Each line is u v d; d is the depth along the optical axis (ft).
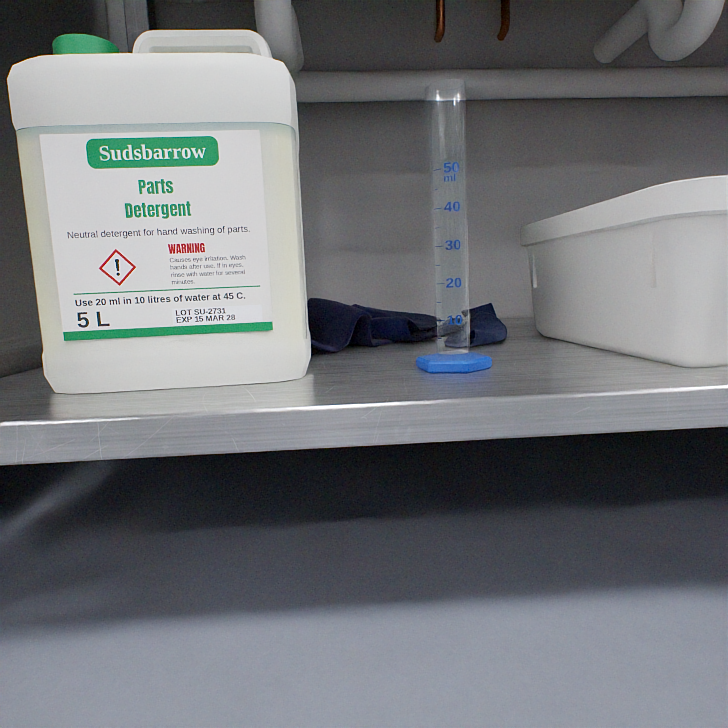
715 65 2.964
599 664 1.034
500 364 1.387
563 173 3.014
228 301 1.219
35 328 2.002
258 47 1.317
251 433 1.001
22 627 1.233
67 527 1.761
